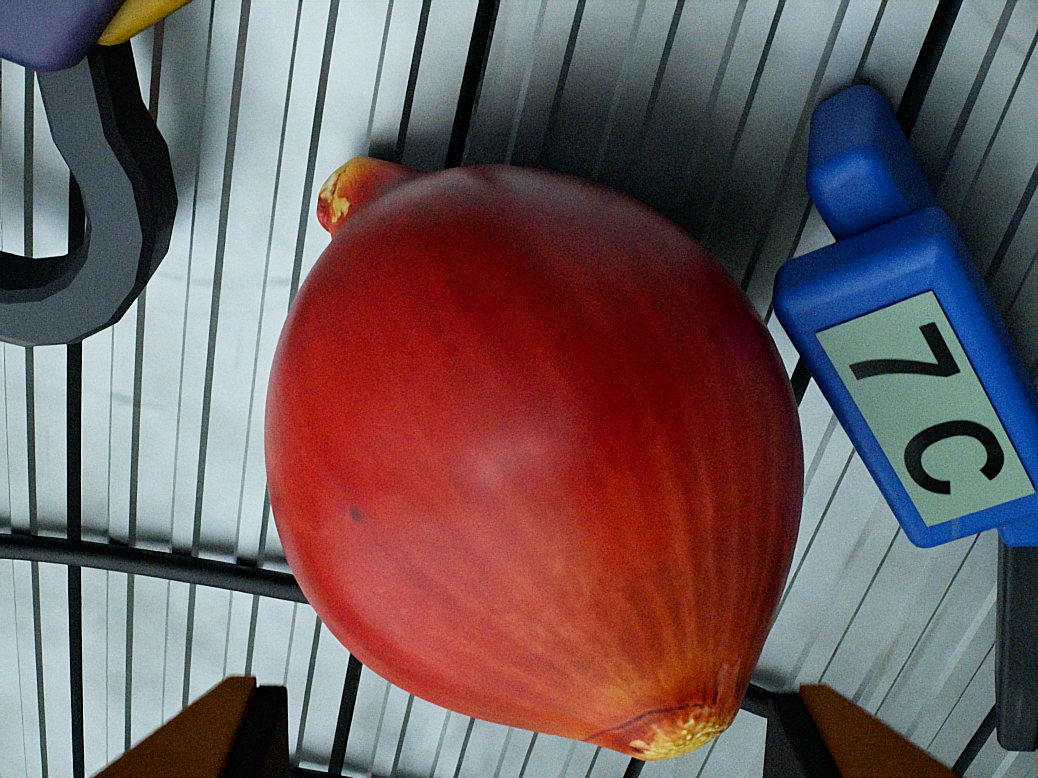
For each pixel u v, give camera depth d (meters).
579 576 0.175
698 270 0.191
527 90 0.218
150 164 0.217
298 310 0.198
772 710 0.096
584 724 0.187
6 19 0.191
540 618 0.178
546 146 0.224
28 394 0.275
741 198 0.224
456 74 0.220
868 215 0.195
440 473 0.175
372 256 0.190
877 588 0.268
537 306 0.178
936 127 0.211
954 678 0.276
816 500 0.256
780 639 0.280
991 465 0.202
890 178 0.193
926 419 0.199
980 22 0.200
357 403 0.181
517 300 0.178
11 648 0.327
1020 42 0.199
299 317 0.196
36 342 0.237
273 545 0.289
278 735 0.091
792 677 0.285
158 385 0.269
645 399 0.176
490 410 0.174
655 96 0.216
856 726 0.090
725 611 0.182
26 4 0.189
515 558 0.175
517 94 0.220
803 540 0.262
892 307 0.189
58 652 0.324
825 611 0.273
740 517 0.181
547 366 0.175
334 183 0.226
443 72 0.220
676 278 0.187
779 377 0.194
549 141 0.224
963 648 0.272
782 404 0.192
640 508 0.175
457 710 0.196
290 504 0.191
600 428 0.174
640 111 0.217
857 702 0.285
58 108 0.209
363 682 0.310
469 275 0.181
